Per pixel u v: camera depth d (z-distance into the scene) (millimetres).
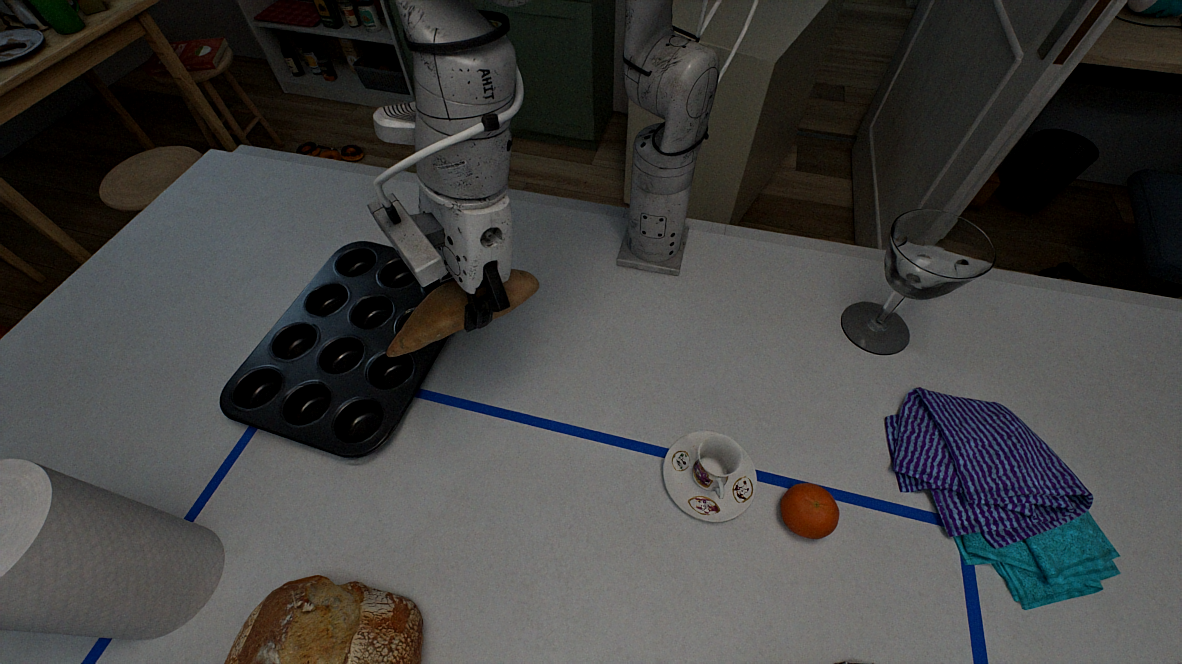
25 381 745
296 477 657
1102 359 738
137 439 691
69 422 707
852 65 2725
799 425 687
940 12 1609
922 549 596
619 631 554
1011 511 574
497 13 345
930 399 664
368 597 522
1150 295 807
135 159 1622
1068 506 555
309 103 2598
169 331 793
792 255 864
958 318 784
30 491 418
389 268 833
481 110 344
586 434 684
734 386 723
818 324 782
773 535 608
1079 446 664
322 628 478
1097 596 566
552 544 606
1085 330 768
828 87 2608
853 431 681
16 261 1843
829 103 2527
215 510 635
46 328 800
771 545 601
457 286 541
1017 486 569
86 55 1526
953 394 710
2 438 695
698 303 808
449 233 435
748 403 707
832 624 554
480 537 611
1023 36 1117
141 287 845
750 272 844
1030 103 1068
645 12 556
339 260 836
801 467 654
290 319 766
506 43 336
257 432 694
